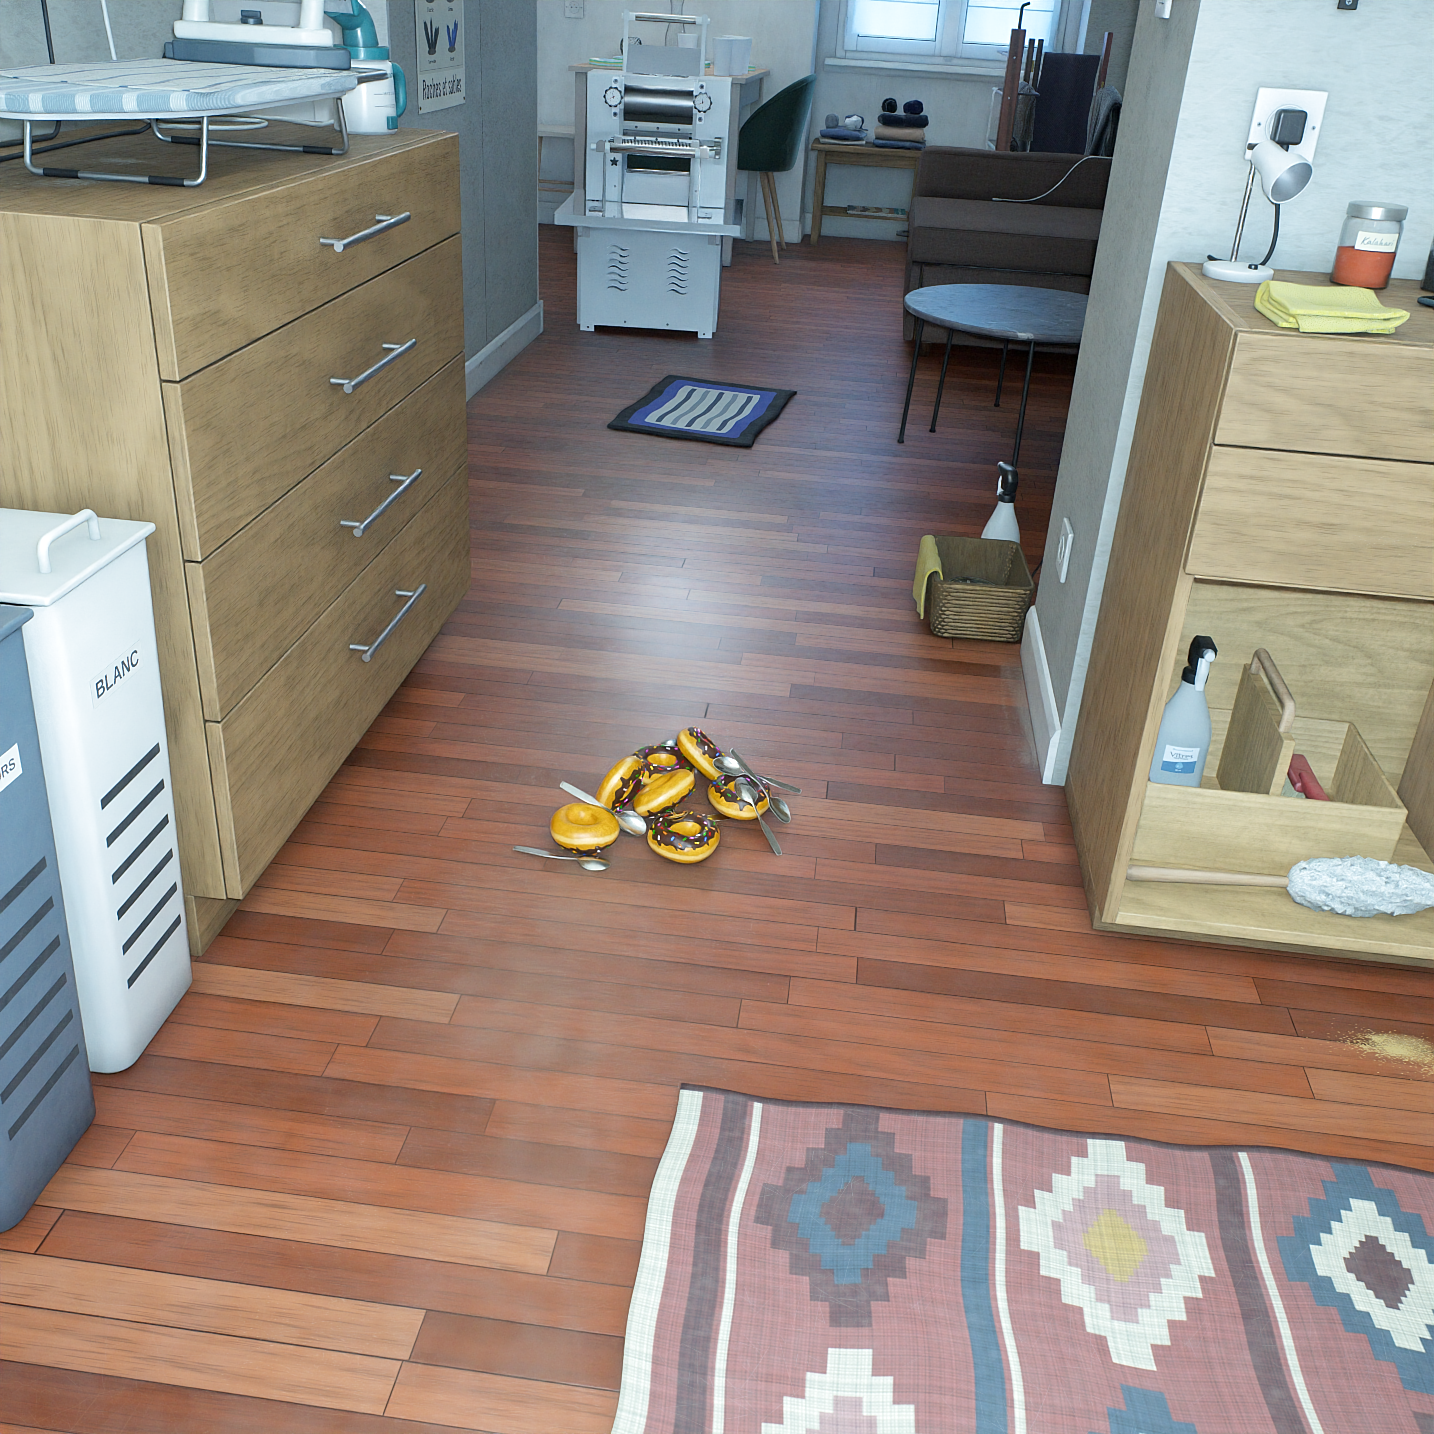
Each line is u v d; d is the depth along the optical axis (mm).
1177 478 1650
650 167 5619
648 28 6409
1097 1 6148
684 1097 1537
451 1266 1328
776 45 6378
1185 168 1788
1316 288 1539
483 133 3902
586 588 2811
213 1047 1575
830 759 2243
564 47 6487
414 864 1917
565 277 5664
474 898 1855
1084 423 2253
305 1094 1518
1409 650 2030
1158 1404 1235
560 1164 1450
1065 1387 1244
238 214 1474
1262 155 1667
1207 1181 1471
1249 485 1518
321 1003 1652
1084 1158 1489
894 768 2229
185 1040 1583
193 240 1383
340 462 1839
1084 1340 1290
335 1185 1408
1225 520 1539
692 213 4738
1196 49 1726
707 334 4833
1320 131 1751
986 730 2362
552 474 3437
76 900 1412
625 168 4967
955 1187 1447
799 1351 1262
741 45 5777
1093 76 5656
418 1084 1542
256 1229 1354
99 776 1386
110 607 1367
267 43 1839
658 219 4578
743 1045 1628
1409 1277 1376
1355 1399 1250
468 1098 1527
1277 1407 1238
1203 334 1596
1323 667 2057
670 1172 1438
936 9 6457
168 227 1332
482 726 2276
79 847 1385
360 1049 1586
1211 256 1805
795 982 1736
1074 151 5794
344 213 1764
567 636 2603
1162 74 1901
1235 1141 1534
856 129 6535
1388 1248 1407
